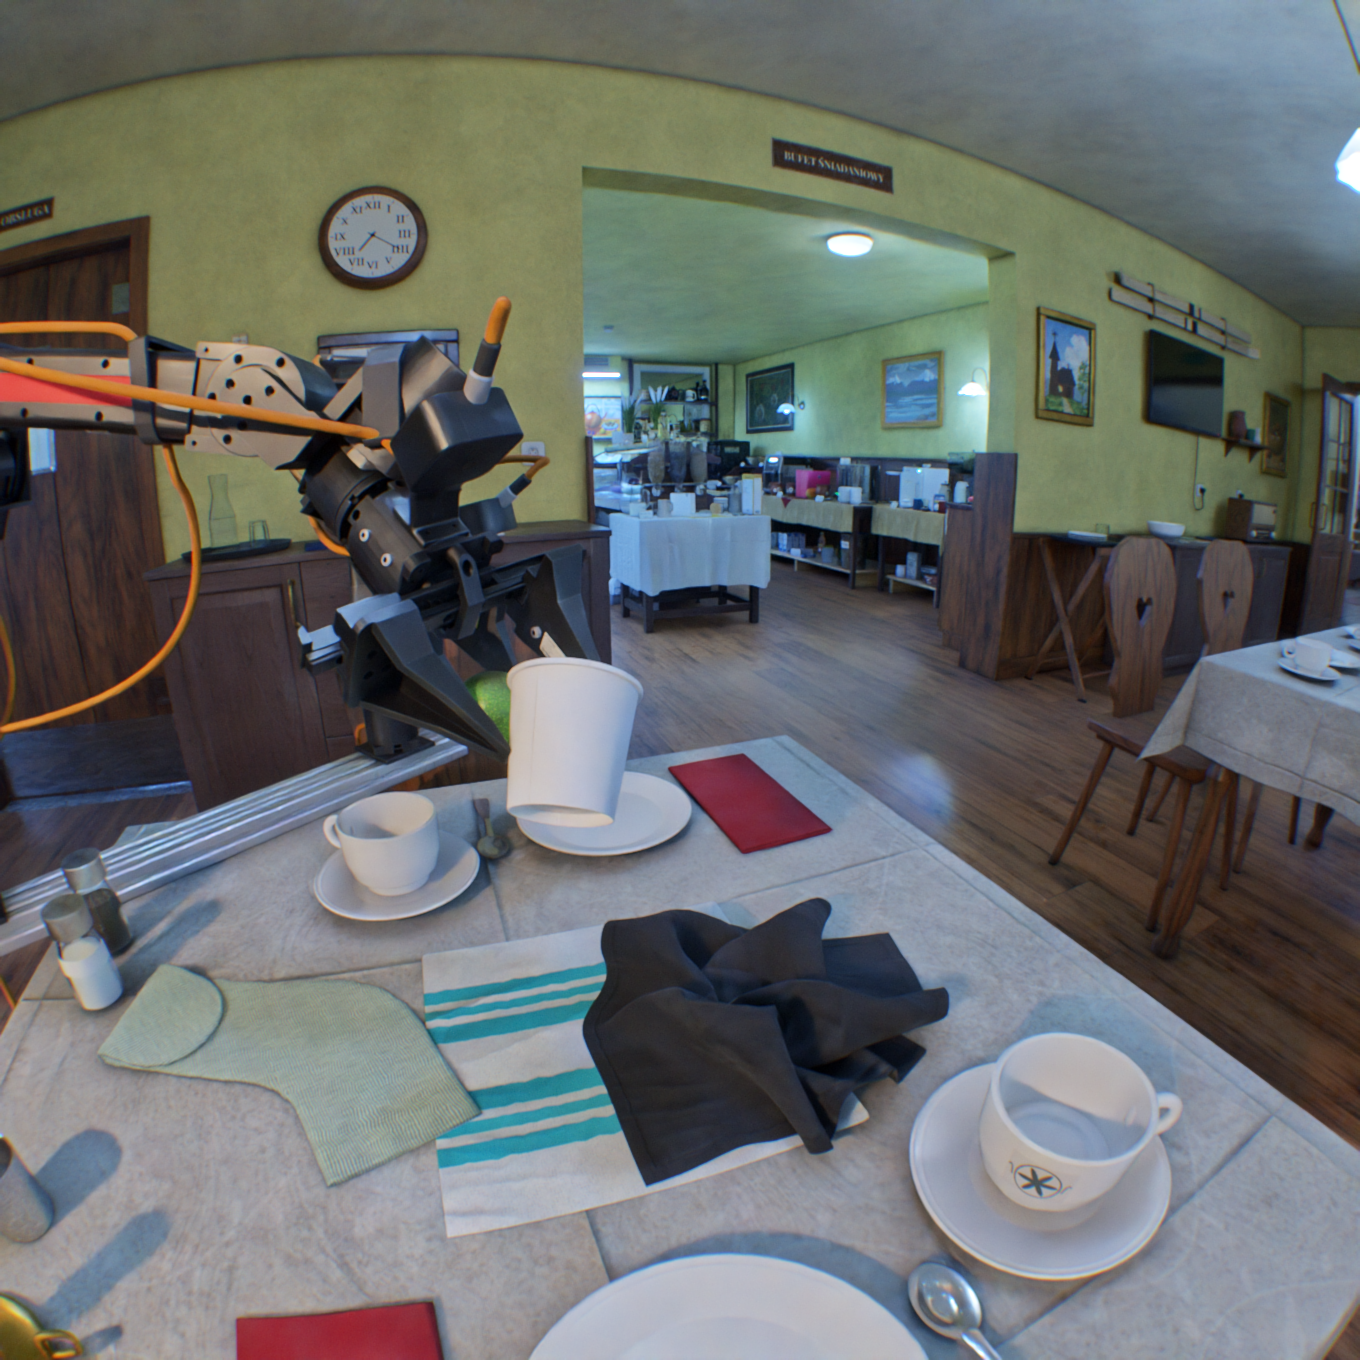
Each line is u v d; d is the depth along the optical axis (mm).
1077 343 3135
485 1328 223
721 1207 290
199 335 1898
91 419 301
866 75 2041
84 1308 174
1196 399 3524
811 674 3667
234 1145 300
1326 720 954
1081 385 3218
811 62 1986
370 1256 251
